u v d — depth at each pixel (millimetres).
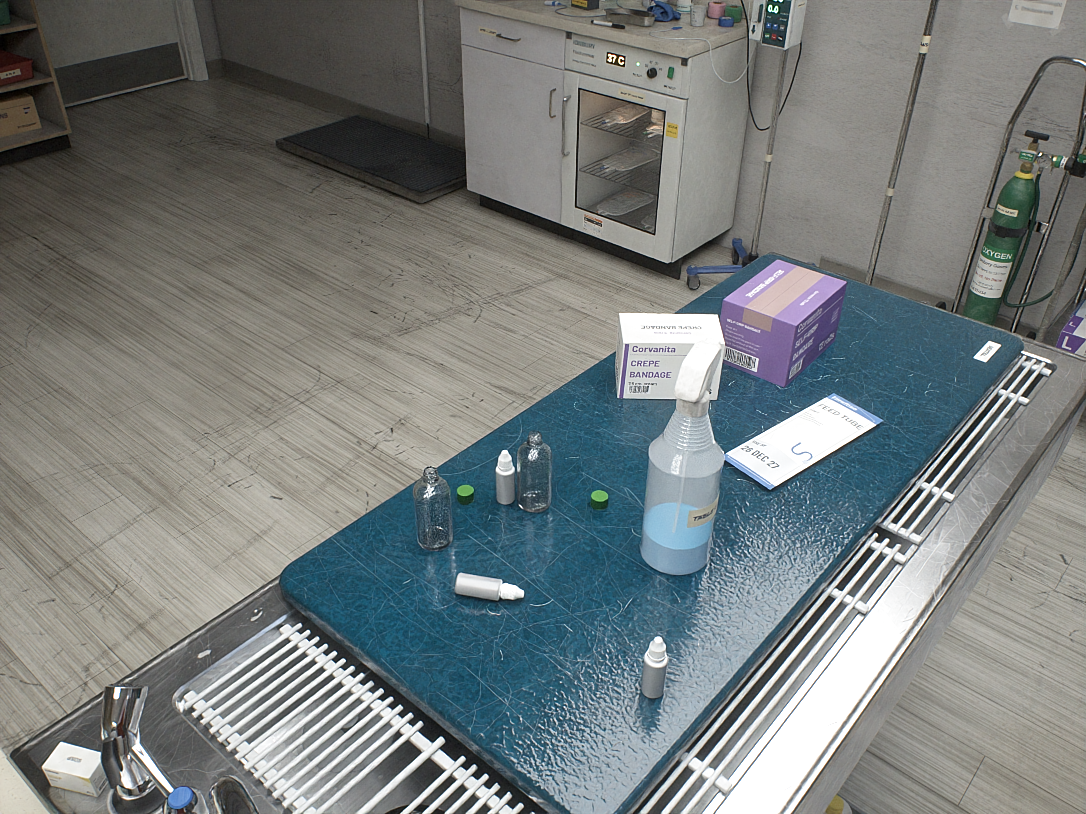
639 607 1074
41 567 2417
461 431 2909
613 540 1163
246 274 3734
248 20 5498
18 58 4590
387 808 1063
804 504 1222
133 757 821
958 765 1980
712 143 3515
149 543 2493
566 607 1073
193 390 3073
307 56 5283
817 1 3276
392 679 1002
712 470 1032
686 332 1380
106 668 2159
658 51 3214
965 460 1351
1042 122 2979
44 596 2336
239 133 5042
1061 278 2683
